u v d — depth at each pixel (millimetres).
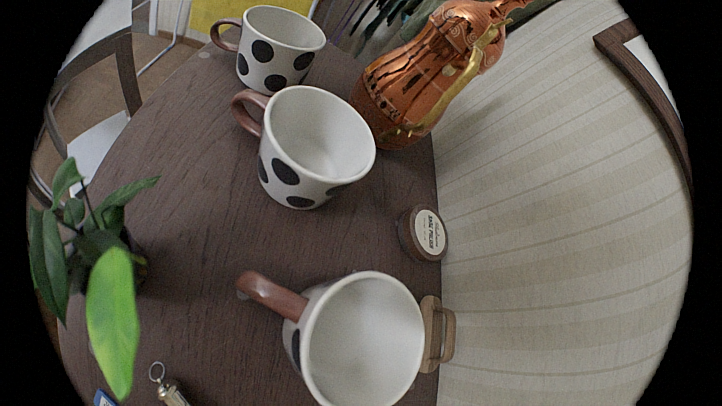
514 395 140
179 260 124
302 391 138
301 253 179
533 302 167
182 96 154
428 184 327
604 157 134
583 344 110
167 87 146
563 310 139
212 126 166
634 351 61
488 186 258
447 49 155
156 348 94
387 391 117
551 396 111
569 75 173
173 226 128
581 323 120
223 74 186
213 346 118
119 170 109
